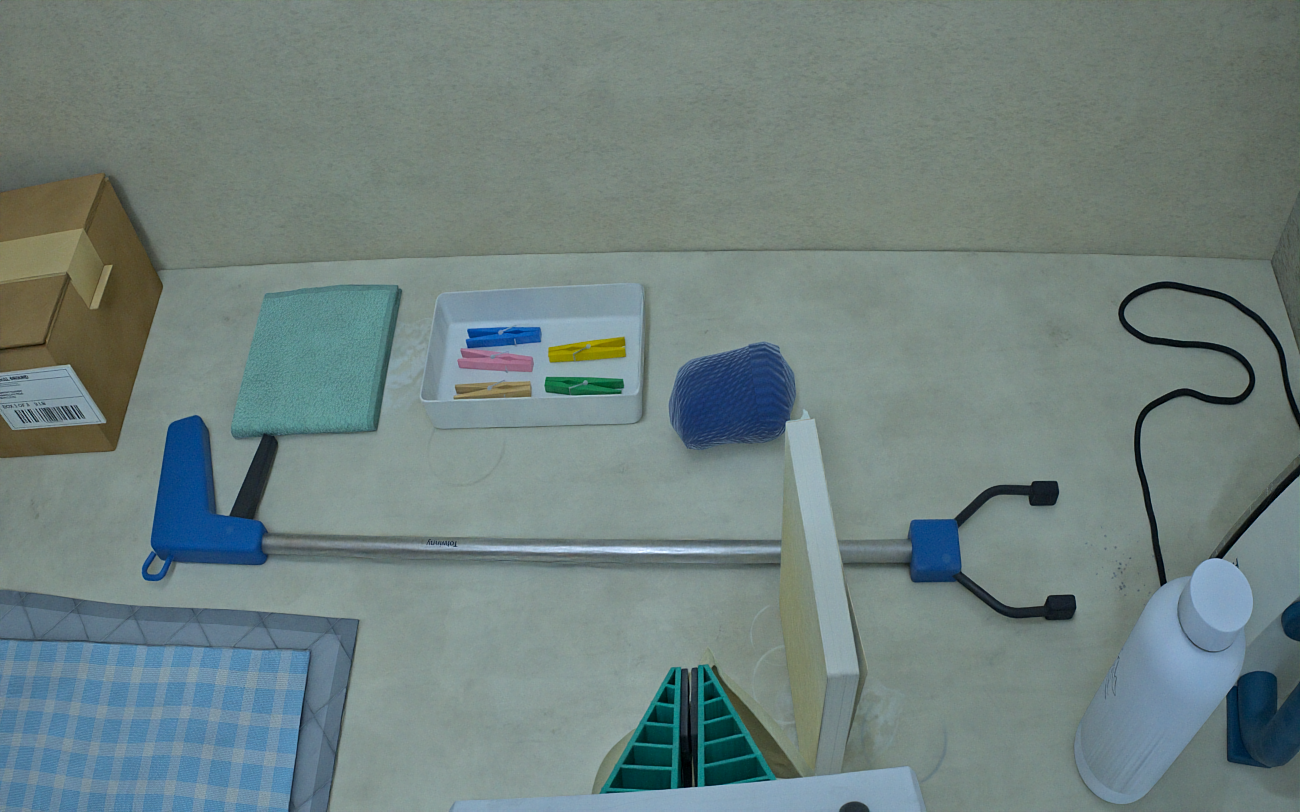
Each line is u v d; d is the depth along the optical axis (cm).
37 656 87.8
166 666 85.6
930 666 77.7
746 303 98.0
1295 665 67.1
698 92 88.7
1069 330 91.3
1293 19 73.3
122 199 105.1
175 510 91.9
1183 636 55.8
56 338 90.3
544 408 91.7
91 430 97.5
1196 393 85.2
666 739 26.9
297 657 84.5
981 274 95.9
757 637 81.1
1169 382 86.9
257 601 89.0
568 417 92.5
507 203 100.6
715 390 86.6
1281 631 64.8
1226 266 92.3
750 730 43.0
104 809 79.5
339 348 100.1
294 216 104.7
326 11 86.2
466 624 85.3
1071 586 78.9
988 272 95.9
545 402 91.0
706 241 101.3
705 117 90.5
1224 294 90.0
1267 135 82.0
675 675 29.2
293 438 97.5
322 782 79.2
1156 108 82.4
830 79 85.9
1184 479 81.9
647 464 90.6
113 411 99.8
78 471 99.5
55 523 96.6
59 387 92.3
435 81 90.8
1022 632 77.8
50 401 93.9
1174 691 56.4
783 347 94.8
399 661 84.4
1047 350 90.5
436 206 101.9
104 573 92.8
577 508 89.4
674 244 102.1
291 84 92.3
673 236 101.4
